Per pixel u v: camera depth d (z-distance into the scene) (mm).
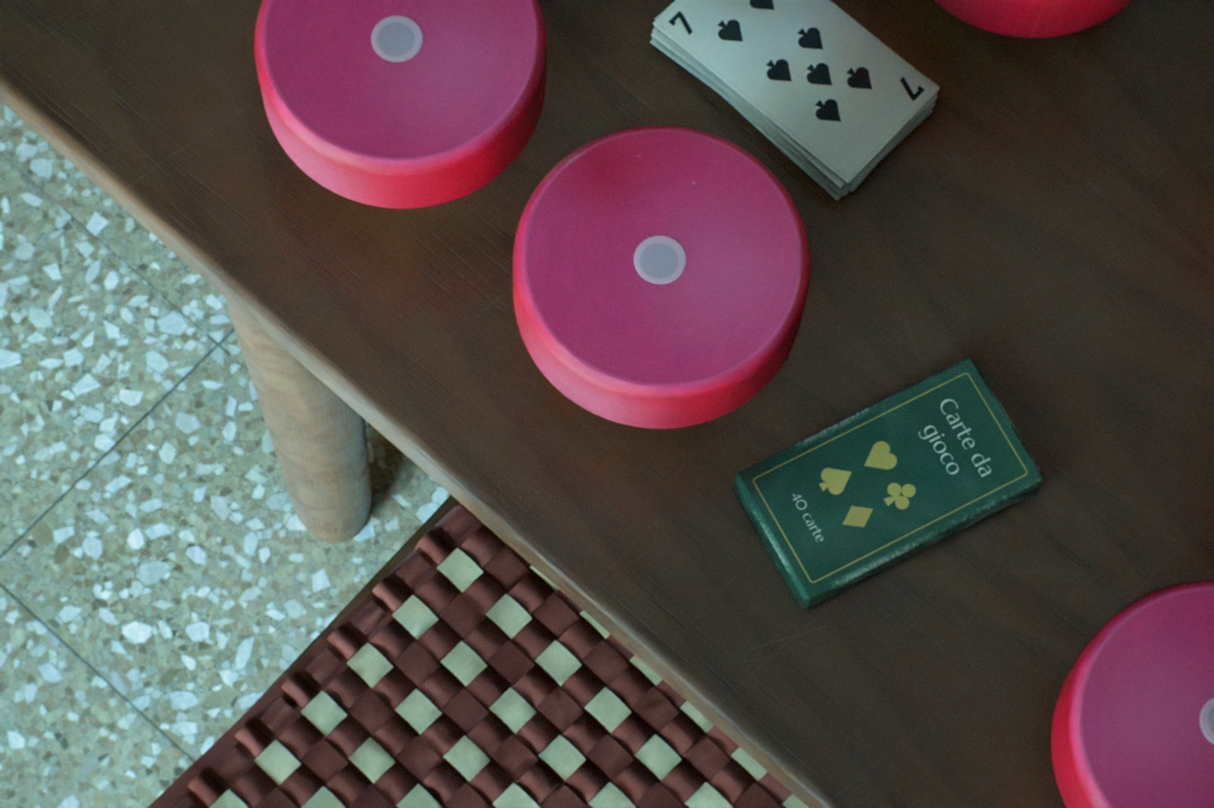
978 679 1042
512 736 1347
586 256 1010
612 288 1007
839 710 1037
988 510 1048
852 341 1081
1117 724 965
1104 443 1071
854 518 1043
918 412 1056
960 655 1045
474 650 1359
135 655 1822
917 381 1077
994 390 1076
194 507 1853
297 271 1082
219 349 1887
